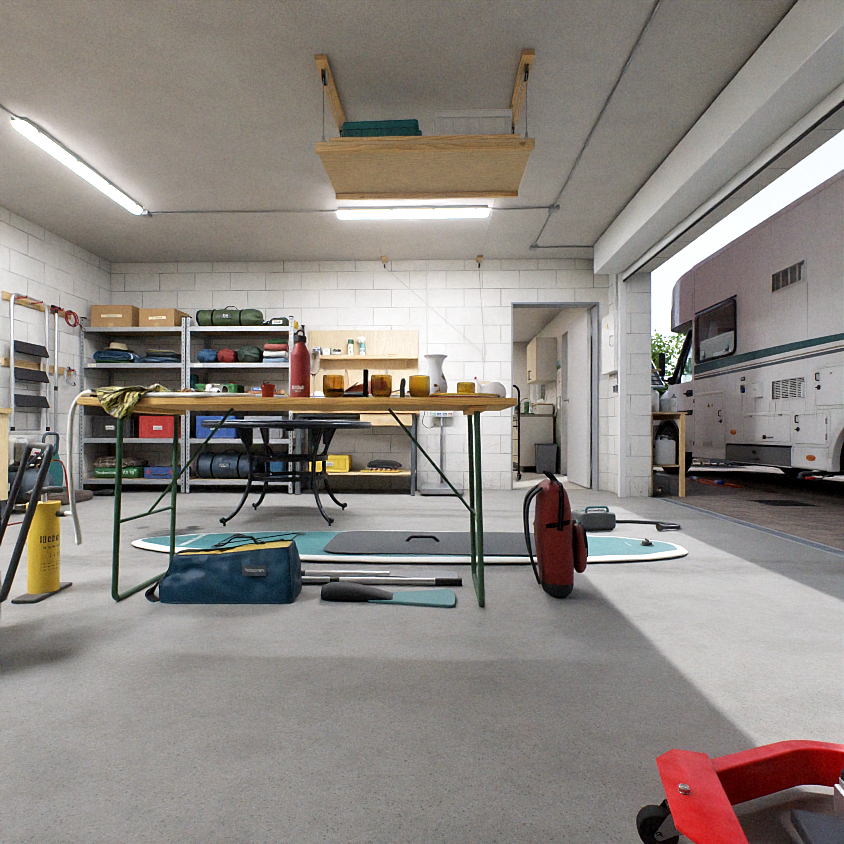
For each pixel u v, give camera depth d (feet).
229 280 19.292
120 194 13.484
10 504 5.713
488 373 18.919
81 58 8.750
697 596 6.759
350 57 8.708
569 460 22.006
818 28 7.036
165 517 12.765
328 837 2.736
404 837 2.737
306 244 17.457
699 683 4.422
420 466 18.999
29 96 9.751
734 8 7.678
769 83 8.077
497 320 18.914
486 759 3.389
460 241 17.140
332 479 19.119
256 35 8.229
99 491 16.803
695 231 13.461
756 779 2.935
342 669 4.662
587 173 12.599
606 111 10.157
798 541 10.184
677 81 9.281
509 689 4.309
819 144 9.374
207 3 7.615
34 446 5.412
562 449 25.891
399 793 3.069
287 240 17.095
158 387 6.733
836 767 3.025
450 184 10.099
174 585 6.464
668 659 4.886
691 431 24.022
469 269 18.959
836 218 14.728
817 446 15.409
